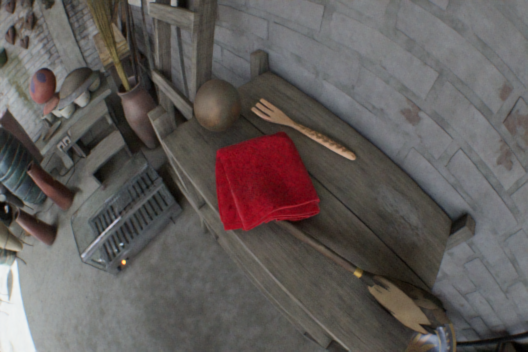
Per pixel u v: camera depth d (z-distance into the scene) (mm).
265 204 367
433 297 255
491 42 156
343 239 389
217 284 1166
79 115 1357
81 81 1246
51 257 1058
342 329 302
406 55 322
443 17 213
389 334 288
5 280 735
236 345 985
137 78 1193
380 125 476
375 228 400
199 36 502
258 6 523
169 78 847
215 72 951
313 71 545
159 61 752
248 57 713
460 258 424
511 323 240
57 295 916
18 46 846
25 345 518
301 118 550
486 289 350
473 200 334
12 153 796
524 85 128
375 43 361
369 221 408
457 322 517
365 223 407
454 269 460
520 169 191
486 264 339
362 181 458
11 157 785
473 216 345
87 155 1366
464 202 359
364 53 397
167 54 761
